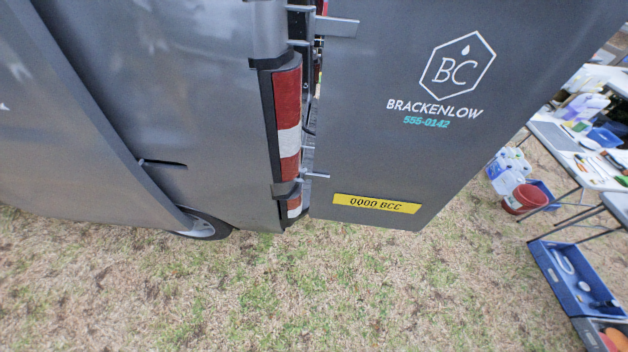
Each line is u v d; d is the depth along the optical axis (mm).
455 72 689
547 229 2141
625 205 1434
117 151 846
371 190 1194
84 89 707
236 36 535
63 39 643
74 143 821
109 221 1411
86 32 625
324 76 738
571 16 553
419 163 989
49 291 1562
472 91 728
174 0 513
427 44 640
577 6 537
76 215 1389
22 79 662
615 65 3332
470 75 691
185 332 1458
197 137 831
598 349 1469
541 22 573
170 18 539
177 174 1023
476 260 1899
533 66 648
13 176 1019
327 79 745
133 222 1395
